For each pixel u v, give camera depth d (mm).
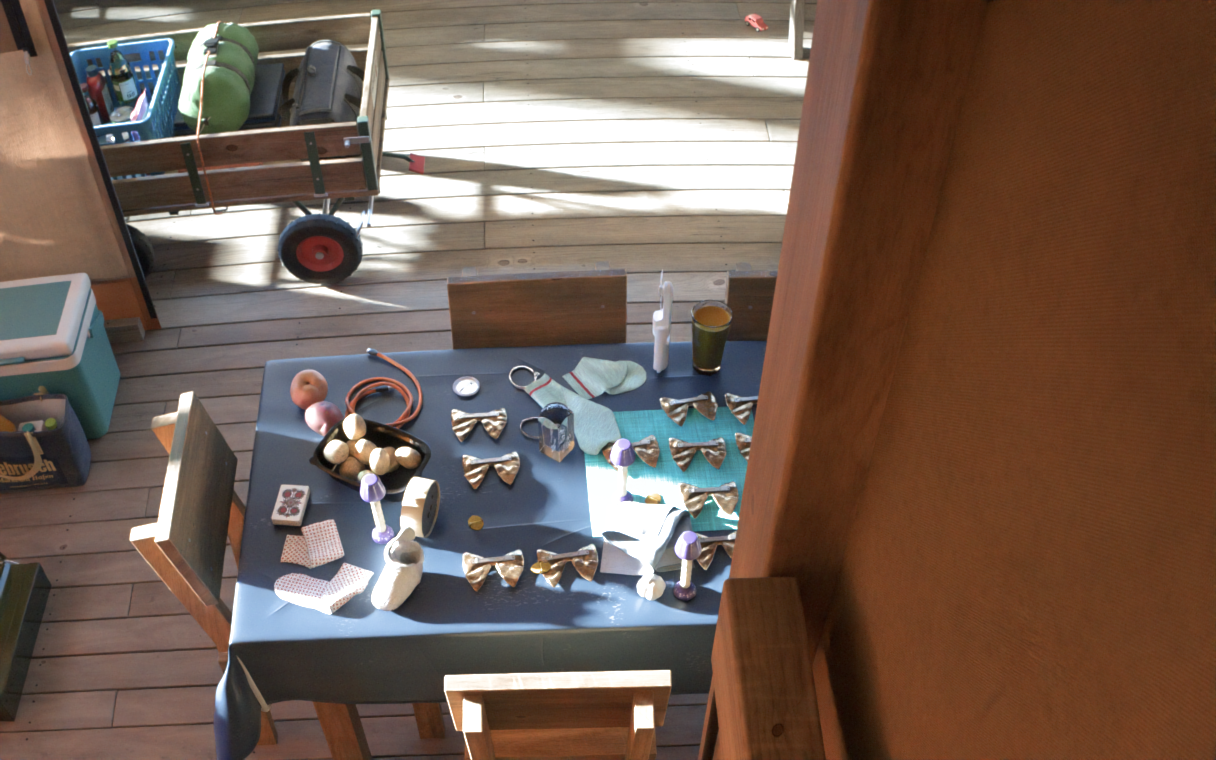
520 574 2382
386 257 3930
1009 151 336
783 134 4231
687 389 2610
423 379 2632
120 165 3443
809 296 456
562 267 3893
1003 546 377
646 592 2334
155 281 3910
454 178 4119
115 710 3157
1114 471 298
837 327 455
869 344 463
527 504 2470
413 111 4315
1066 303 310
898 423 478
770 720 550
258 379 3684
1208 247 238
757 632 571
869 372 477
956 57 352
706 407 2572
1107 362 292
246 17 4680
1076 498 321
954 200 387
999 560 382
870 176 394
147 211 3603
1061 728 348
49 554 3395
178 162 3454
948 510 428
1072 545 328
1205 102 227
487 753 2292
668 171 4125
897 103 368
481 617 2344
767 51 4492
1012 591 374
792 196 472
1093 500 312
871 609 544
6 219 3370
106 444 3580
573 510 2462
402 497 2464
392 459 2479
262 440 2557
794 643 568
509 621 2339
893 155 386
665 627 2335
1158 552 281
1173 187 246
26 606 3188
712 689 804
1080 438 313
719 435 2548
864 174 393
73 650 3244
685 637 2363
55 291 3334
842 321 453
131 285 3636
